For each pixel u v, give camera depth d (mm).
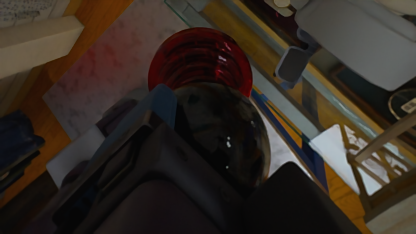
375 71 77
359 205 1266
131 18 584
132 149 78
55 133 2095
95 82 667
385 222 265
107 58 635
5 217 1221
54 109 753
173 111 113
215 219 64
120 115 502
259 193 74
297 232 59
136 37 589
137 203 53
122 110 518
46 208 398
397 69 75
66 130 749
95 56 650
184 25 533
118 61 623
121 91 638
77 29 1698
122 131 103
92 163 93
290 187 68
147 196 54
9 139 1448
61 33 1585
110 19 1653
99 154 102
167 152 68
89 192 84
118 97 645
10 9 1112
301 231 59
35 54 1543
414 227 258
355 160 335
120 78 631
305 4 111
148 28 571
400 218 260
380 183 329
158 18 555
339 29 80
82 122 716
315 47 329
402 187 267
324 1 91
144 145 77
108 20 1661
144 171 63
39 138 1529
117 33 608
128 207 53
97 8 1678
